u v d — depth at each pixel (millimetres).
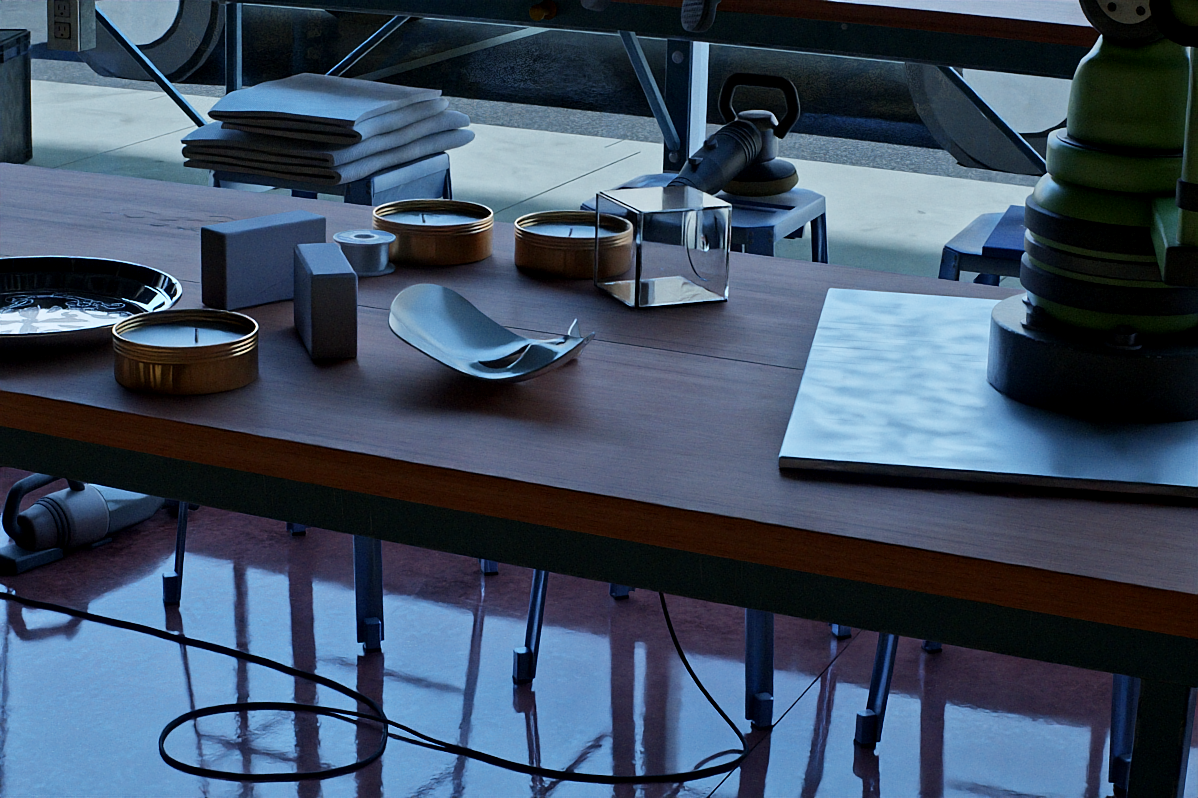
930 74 7864
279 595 4119
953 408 1572
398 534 1496
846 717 3701
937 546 1352
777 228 3538
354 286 1667
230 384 1599
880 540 1359
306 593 4132
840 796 3435
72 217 2086
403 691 3750
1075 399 1561
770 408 1596
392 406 1577
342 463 1490
